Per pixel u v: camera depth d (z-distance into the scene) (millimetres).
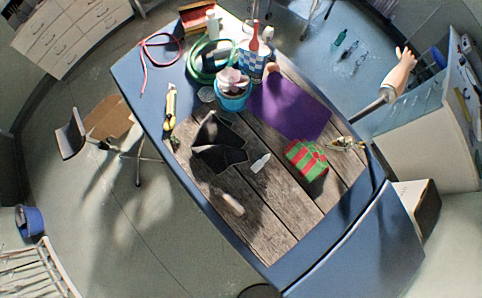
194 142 606
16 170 1258
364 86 1418
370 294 502
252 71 603
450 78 521
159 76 679
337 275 532
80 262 1133
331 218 575
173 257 1175
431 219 638
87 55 1513
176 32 725
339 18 1597
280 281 536
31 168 1296
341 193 589
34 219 1061
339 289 519
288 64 684
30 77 1230
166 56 698
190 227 1218
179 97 659
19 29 591
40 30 780
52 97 1454
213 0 650
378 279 514
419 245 528
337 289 519
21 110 1357
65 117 1394
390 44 1555
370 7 1630
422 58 1401
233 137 625
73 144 594
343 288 518
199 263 1168
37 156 1322
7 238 714
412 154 906
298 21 1559
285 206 585
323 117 640
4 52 675
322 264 546
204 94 649
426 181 723
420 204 665
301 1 1295
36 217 1102
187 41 712
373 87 1419
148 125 641
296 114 642
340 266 538
